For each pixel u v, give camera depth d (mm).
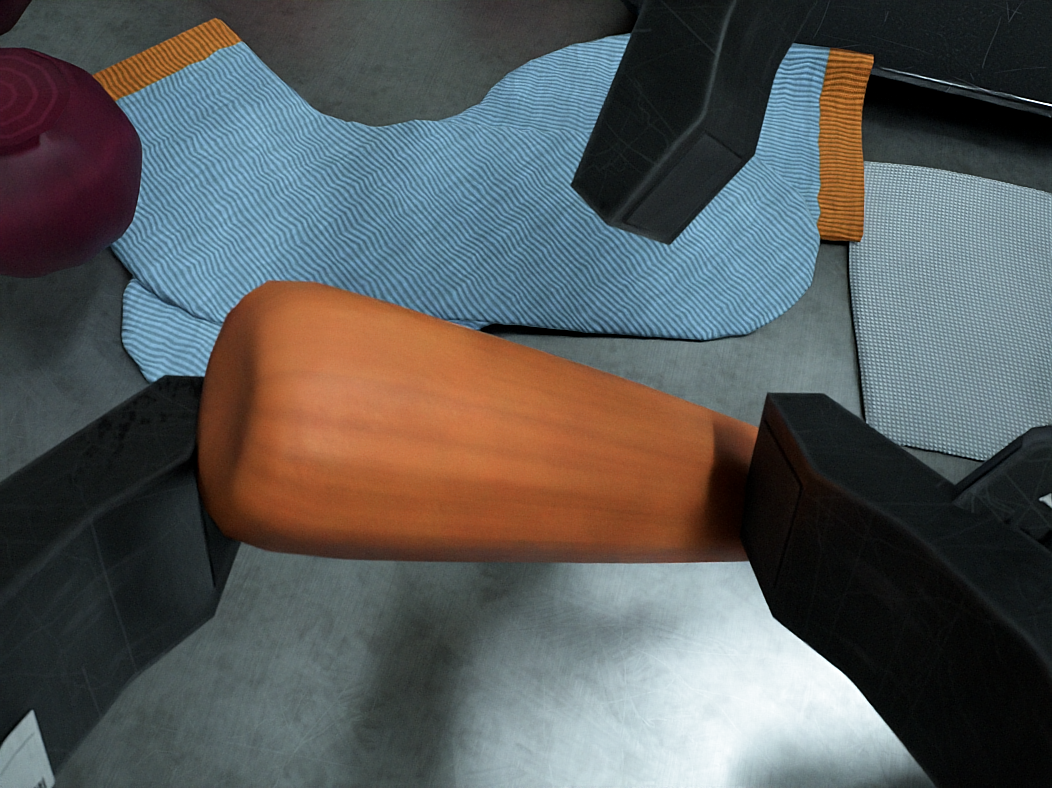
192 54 332
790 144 330
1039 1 353
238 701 237
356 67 339
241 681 239
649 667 247
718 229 308
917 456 281
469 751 235
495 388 103
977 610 90
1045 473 98
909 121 344
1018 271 315
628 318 292
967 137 342
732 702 244
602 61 342
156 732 232
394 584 253
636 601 255
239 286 285
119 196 224
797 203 313
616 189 123
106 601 95
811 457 110
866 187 326
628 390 123
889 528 100
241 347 95
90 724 96
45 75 215
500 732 237
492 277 291
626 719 241
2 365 275
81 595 91
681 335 293
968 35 342
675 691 245
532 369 110
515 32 352
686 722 241
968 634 91
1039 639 84
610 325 291
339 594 251
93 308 286
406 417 93
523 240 299
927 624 97
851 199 319
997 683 88
